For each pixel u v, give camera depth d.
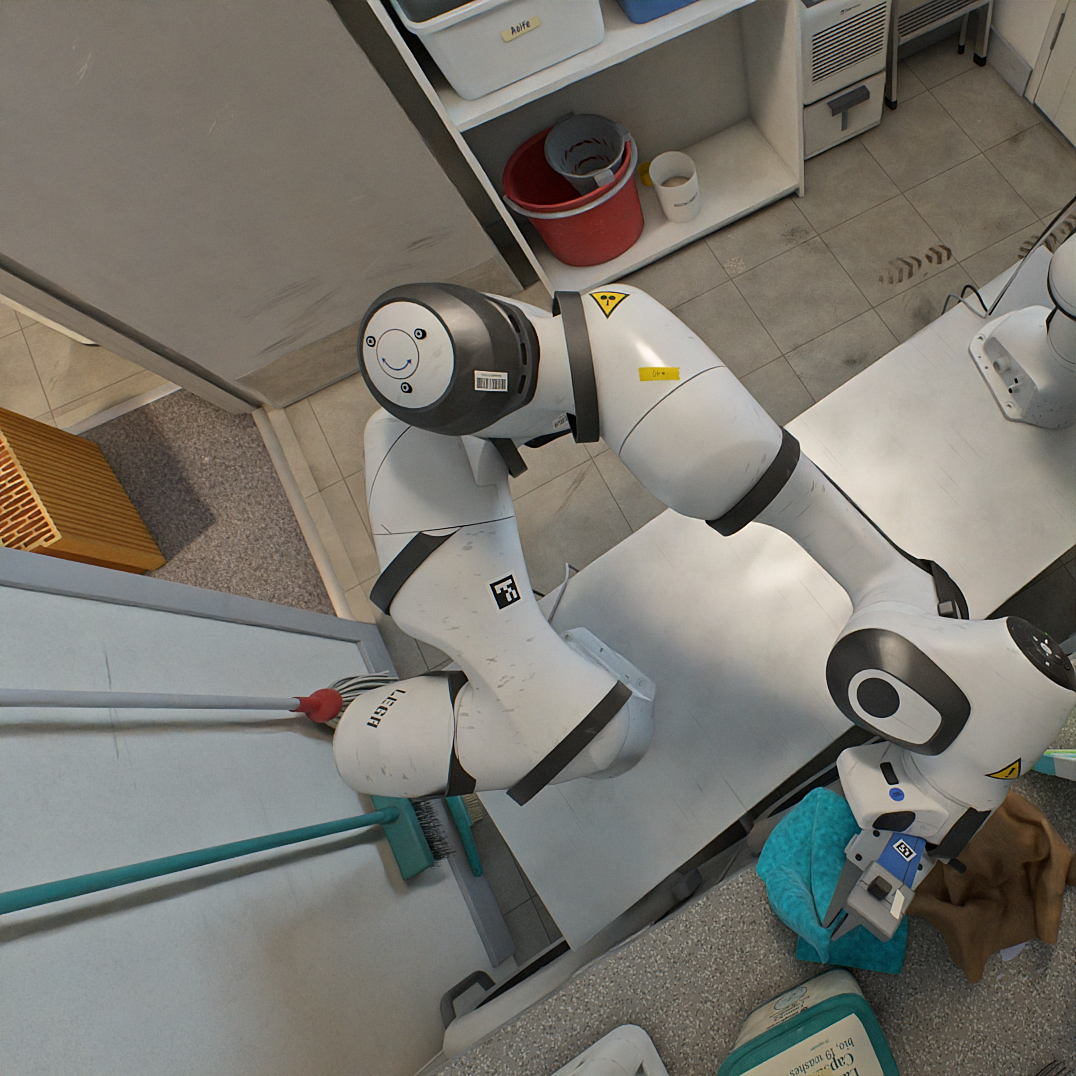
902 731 0.455
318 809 1.240
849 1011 0.614
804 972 0.726
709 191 2.045
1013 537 0.973
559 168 1.764
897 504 0.988
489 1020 0.937
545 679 0.538
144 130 1.244
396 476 0.486
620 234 1.913
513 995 0.945
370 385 0.419
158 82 1.199
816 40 1.779
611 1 1.463
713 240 2.076
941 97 2.228
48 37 1.085
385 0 1.393
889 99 2.183
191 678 1.142
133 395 1.941
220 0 1.152
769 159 2.077
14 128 1.155
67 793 0.875
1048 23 2.000
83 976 0.787
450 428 0.434
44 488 1.621
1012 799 0.722
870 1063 0.603
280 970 1.005
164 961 0.871
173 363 1.681
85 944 0.805
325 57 1.288
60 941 0.785
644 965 0.729
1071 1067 0.700
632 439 0.448
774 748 0.895
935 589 0.539
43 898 0.734
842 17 1.765
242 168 1.371
